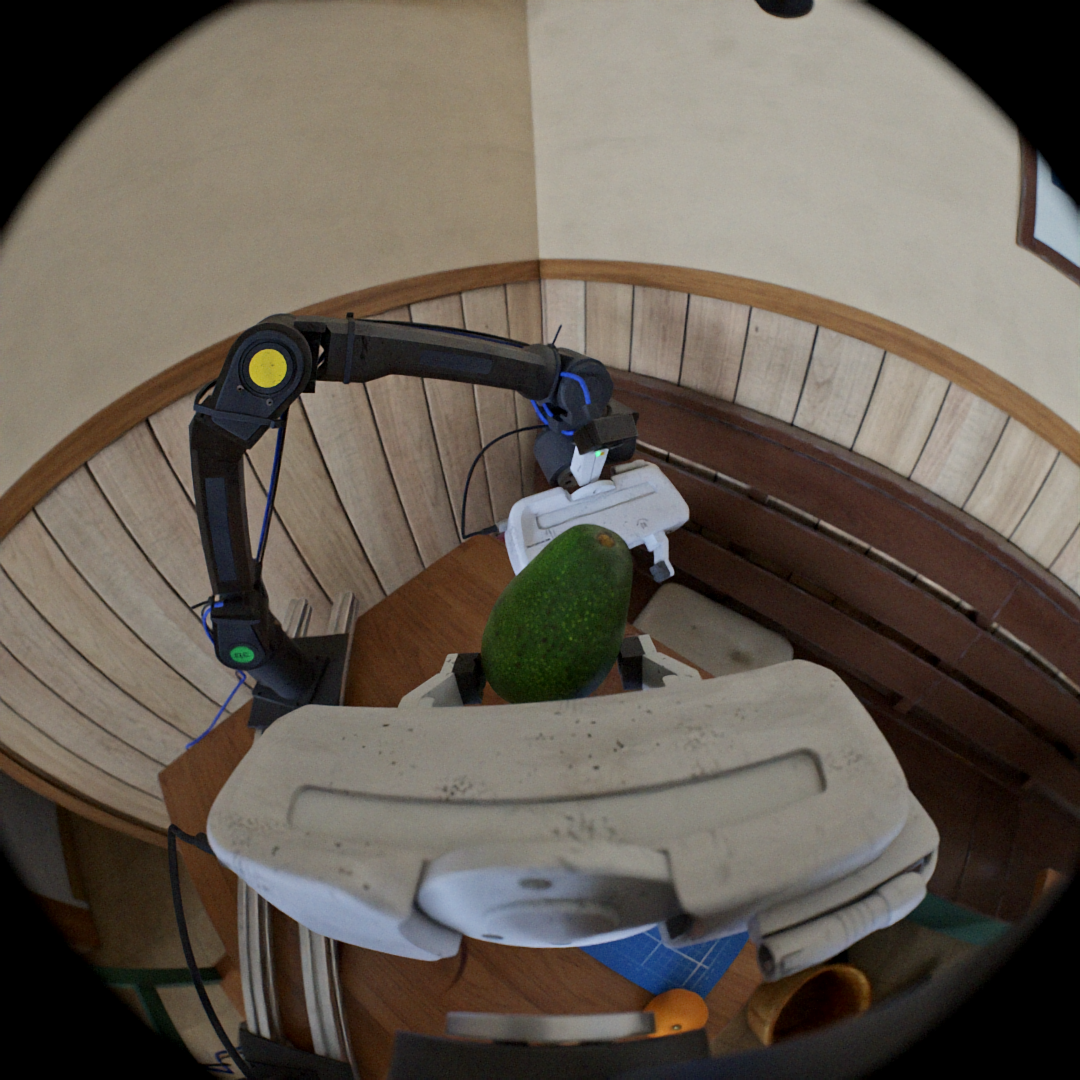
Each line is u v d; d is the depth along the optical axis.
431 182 0.482
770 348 0.554
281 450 0.305
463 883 0.054
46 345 0.162
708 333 0.619
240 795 0.070
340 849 0.061
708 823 0.068
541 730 0.103
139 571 0.406
